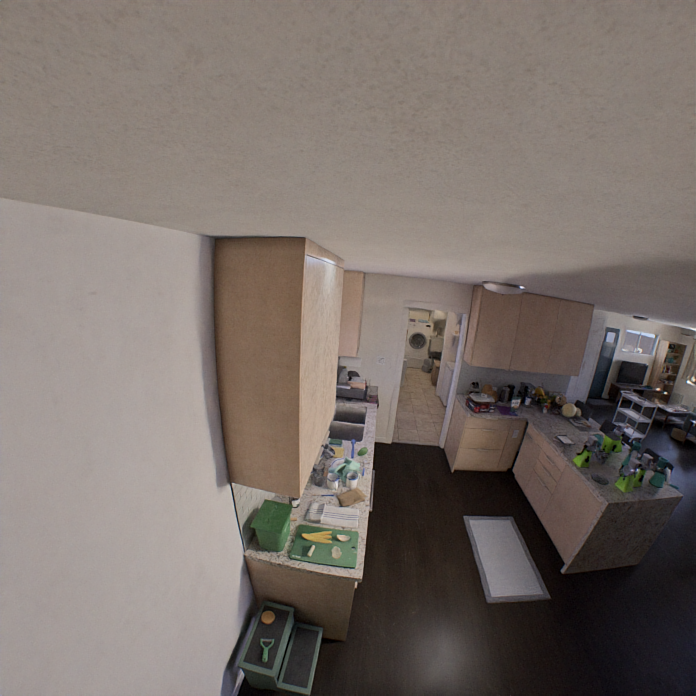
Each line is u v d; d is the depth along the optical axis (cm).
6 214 23.9
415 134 18.4
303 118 17.1
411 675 114.0
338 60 10.9
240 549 115.7
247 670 91.4
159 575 59.6
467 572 189.7
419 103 14.3
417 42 9.2
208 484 90.1
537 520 241.1
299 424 94.6
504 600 159.8
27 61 7.0
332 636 135.4
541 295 293.1
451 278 245.7
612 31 5.8
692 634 96.2
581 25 6.1
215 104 14.5
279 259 81.4
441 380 579.5
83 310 40.6
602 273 64.1
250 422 97.1
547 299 291.1
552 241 44.1
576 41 6.9
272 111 16.0
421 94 13.3
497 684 103.2
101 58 8.4
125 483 52.1
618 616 126.6
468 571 190.6
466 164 22.2
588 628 124.7
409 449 383.9
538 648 119.9
